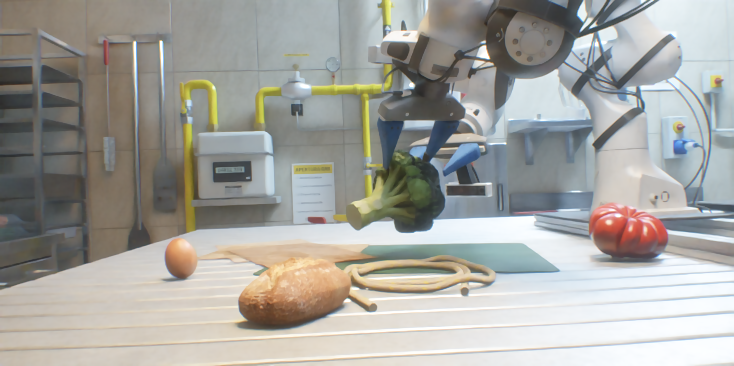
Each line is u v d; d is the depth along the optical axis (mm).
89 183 2495
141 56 2515
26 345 423
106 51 2461
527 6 572
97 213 2495
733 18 2687
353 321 463
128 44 2512
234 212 2531
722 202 2158
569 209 2435
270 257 888
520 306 500
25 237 1792
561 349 369
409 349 380
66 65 2494
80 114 2398
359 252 897
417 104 746
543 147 2621
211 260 908
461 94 2588
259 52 2546
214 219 2525
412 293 571
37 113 2021
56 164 2486
